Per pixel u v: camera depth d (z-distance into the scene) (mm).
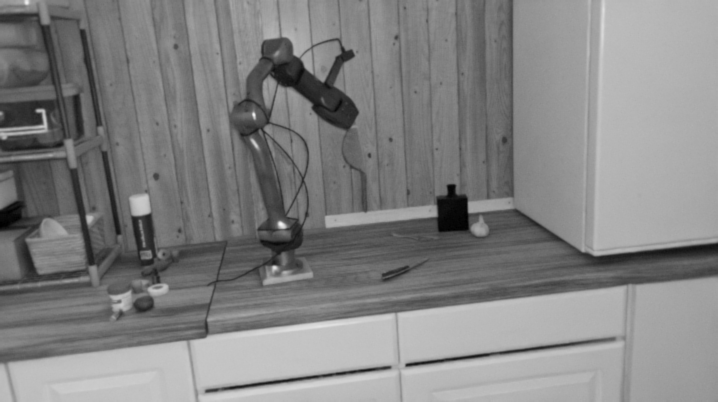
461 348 1590
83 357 1464
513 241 1850
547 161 1838
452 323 1569
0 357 1416
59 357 1459
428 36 2030
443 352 1586
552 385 1655
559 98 1718
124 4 1886
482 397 1634
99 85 1935
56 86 1605
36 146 1765
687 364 1692
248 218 2096
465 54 2058
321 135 2060
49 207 2002
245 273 1688
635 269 1575
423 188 2152
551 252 1734
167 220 2062
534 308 1589
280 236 1652
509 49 2073
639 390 1692
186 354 1499
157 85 1954
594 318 1619
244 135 1536
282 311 1477
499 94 2106
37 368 1456
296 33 1971
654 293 1624
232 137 2024
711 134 1567
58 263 1756
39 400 1476
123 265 1918
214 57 1956
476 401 1634
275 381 1893
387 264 1731
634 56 1491
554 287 1556
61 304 1639
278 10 1950
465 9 2022
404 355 1573
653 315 1640
